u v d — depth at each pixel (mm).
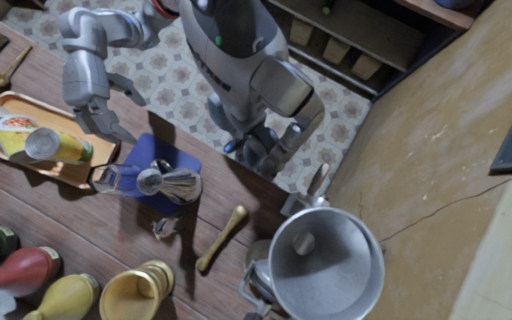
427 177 585
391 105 1151
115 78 395
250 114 513
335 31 1171
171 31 1589
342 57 1356
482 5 861
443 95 740
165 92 1524
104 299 456
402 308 443
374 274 255
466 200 445
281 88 344
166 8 432
